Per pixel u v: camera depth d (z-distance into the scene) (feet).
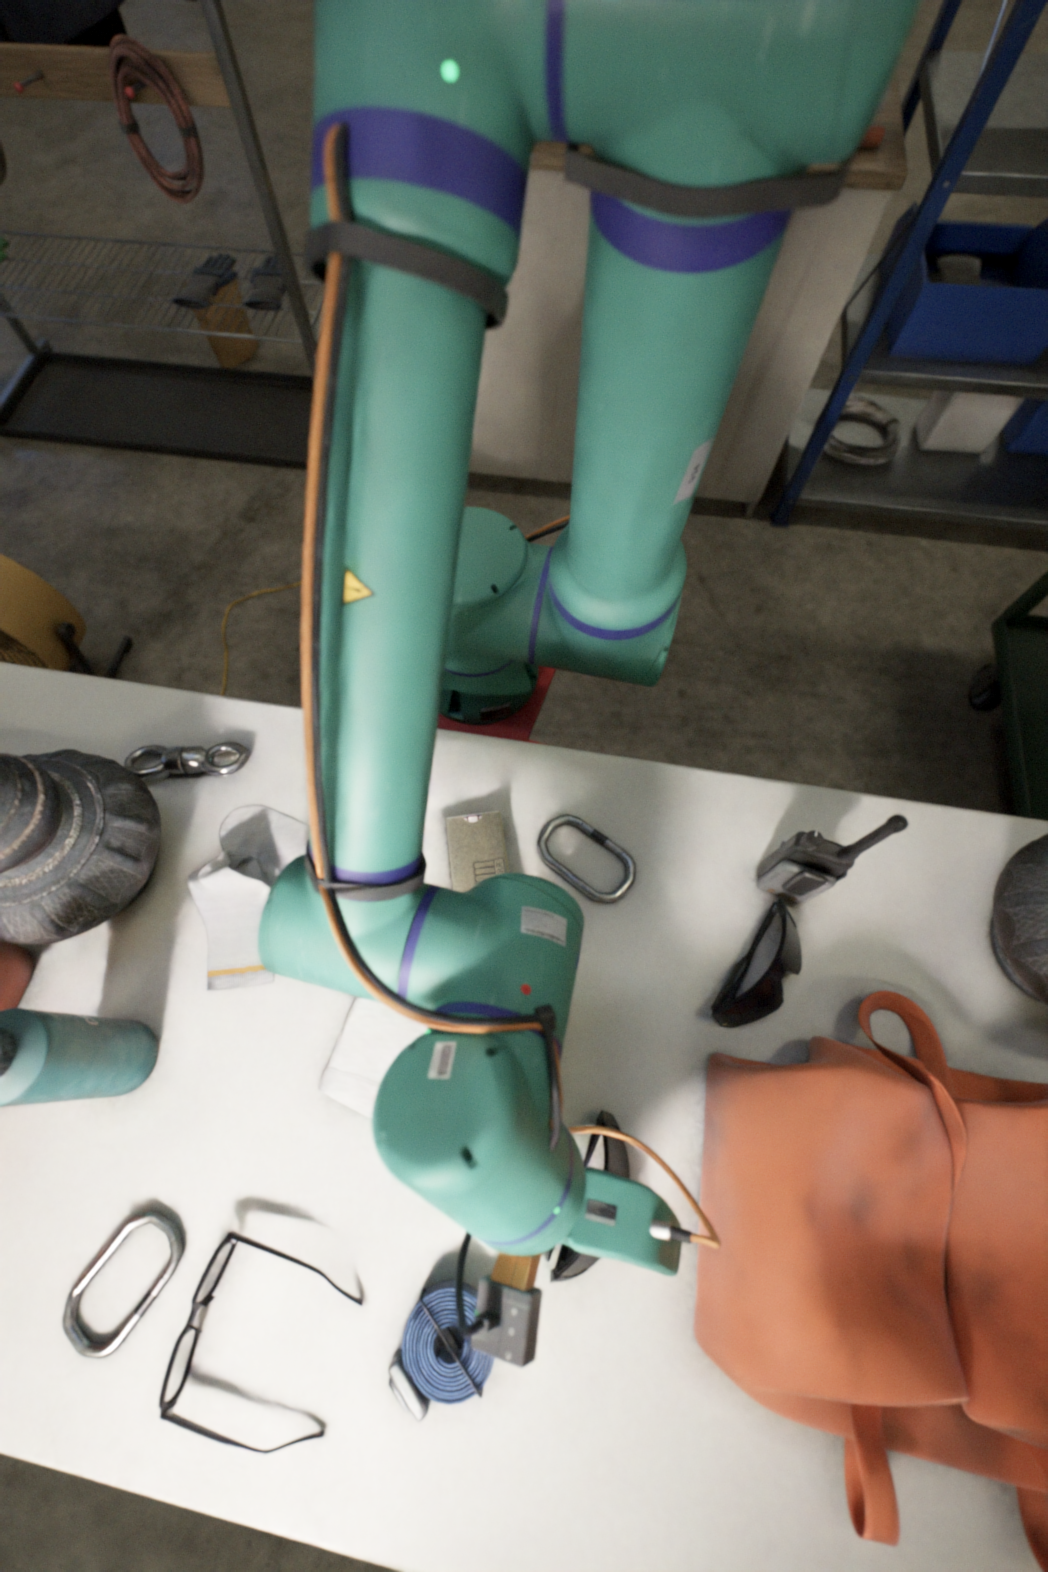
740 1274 1.784
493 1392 1.886
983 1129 1.935
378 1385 1.902
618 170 1.103
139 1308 1.967
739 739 5.990
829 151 1.017
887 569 6.679
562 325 5.495
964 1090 2.091
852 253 4.670
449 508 1.279
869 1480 1.643
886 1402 1.614
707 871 2.462
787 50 0.896
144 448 7.681
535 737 6.077
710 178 1.065
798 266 4.802
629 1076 2.197
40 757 2.268
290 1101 2.206
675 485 1.803
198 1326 1.973
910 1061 1.999
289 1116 2.188
